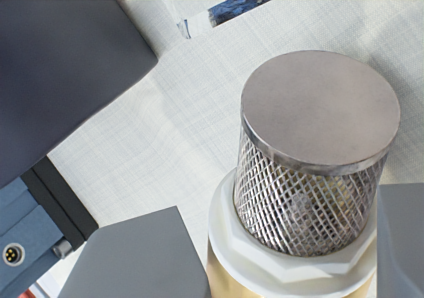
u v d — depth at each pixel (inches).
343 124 6.05
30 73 7.43
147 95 9.51
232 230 6.96
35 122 7.40
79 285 4.68
